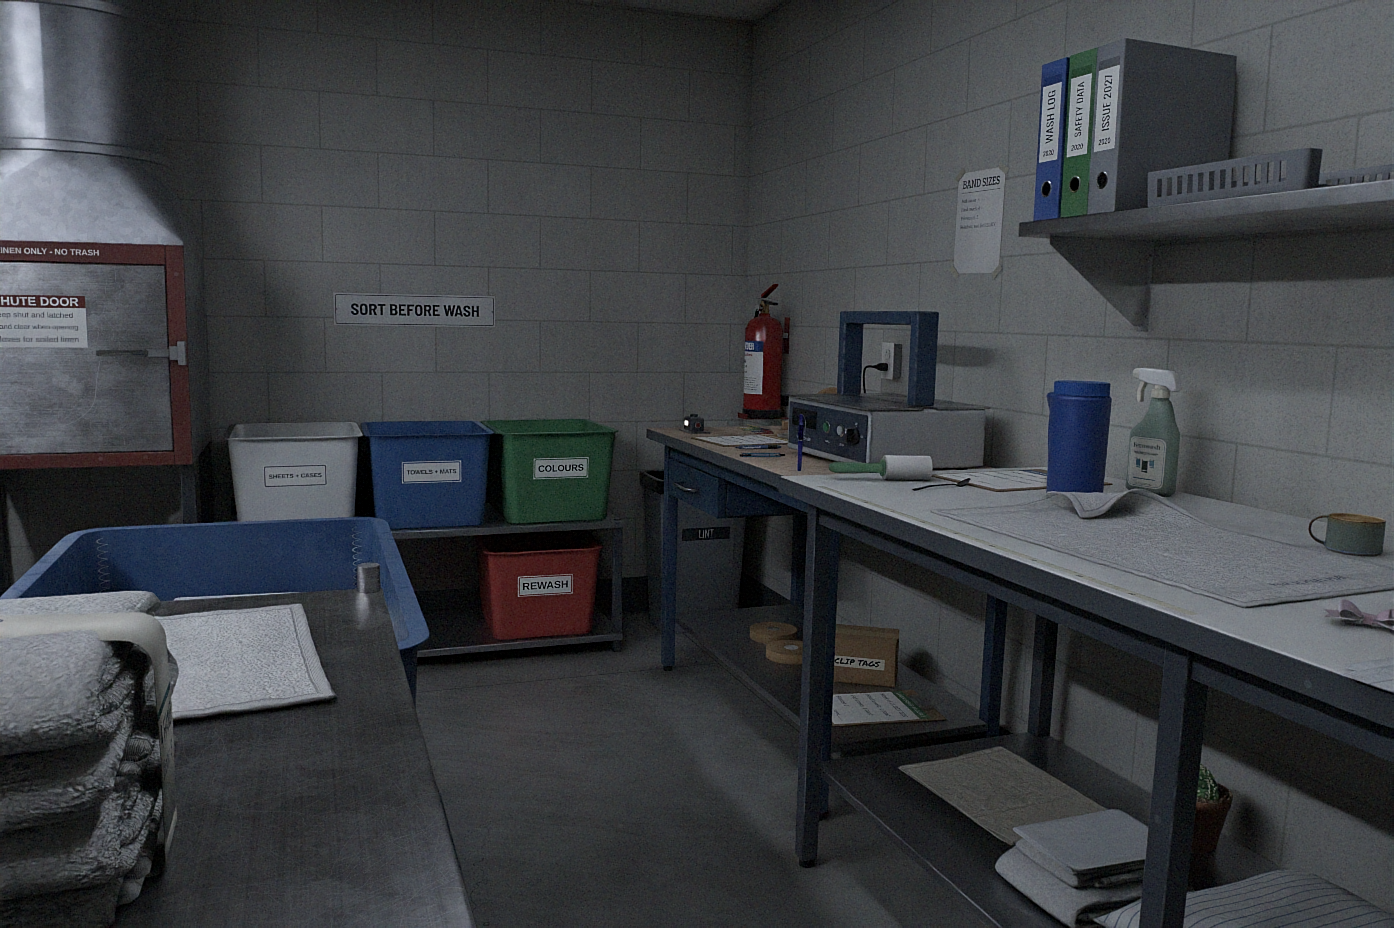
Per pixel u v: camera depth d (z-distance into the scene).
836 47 3.636
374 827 0.640
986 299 2.880
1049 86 2.152
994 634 2.732
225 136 3.697
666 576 3.674
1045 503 1.964
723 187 4.349
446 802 2.692
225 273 3.760
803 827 2.381
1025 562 1.531
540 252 4.132
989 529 1.757
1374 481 1.830
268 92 3.724
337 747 0.757
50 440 3.064
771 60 4.141
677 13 4.182
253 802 0.669
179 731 0.778
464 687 3.528
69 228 3.025
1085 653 2.548
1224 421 2.135
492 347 4.121
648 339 4.332
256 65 3.698
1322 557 1.578
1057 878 1.824
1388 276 1.793
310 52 3.751
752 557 4.475
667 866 2.400
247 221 3.760
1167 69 1.992
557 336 4.202
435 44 3.891
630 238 4.247
